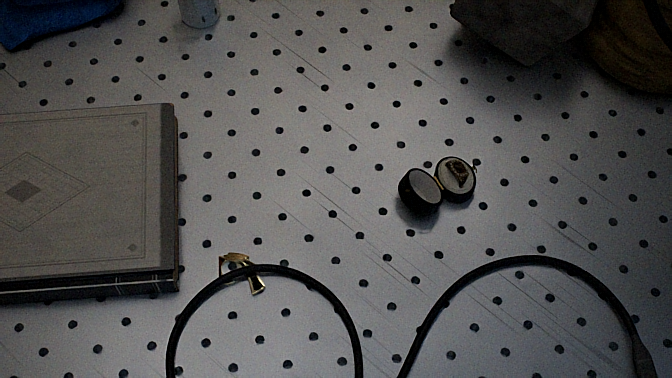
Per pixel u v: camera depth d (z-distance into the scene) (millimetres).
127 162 620
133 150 624
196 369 573
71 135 630
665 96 664
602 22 660
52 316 590
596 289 595
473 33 693
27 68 682
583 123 654
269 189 632
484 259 606
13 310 592
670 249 608
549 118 657
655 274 599
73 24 693
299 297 594
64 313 591
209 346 579
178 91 671
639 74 646
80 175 615
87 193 609
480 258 606
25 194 609
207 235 616
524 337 580
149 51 688
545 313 587
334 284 598
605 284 596
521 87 669
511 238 613
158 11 706
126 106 641
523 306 590
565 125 654
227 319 588
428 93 668
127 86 674
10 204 606
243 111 662
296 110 662
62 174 616
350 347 578
